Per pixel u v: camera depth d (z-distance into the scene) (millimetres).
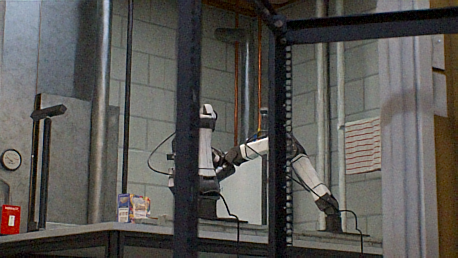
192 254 1331
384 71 2261
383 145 2229
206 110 3399
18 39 4462
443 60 2266
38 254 3811
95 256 3912
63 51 4841
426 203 2127
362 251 3475
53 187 4430
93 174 4524
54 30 4828
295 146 3706
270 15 1973
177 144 1372
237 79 5883
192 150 1443
